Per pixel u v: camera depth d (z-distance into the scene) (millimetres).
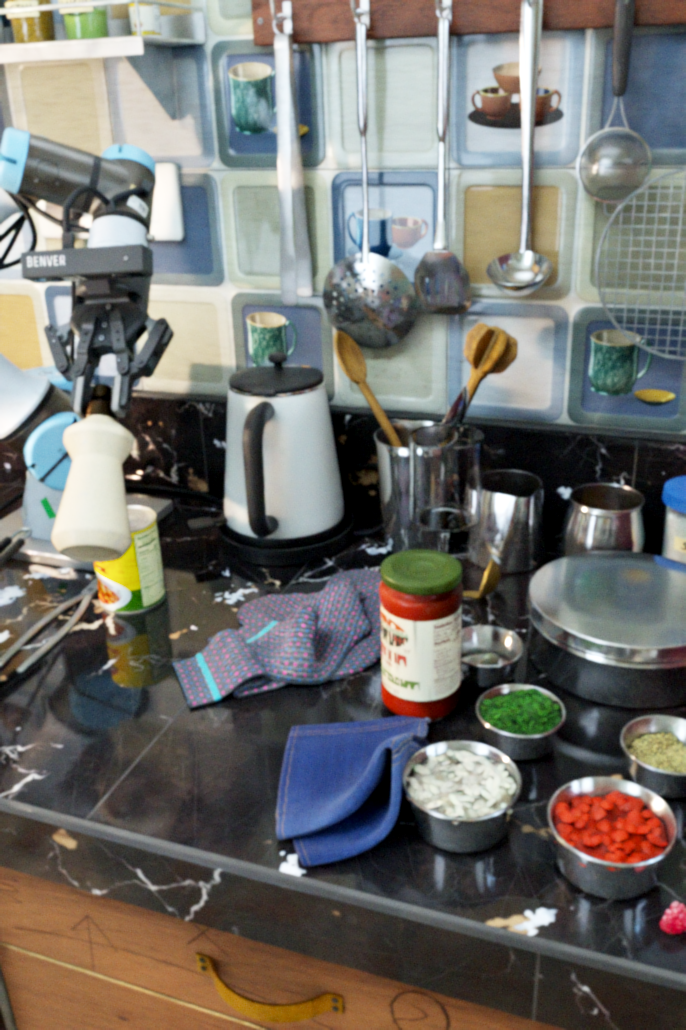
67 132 1266
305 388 1125
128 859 760
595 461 1175
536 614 924
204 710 903
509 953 655
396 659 848
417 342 1212
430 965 687
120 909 832
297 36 1096
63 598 1115
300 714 892
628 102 1020
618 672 869
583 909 670
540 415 1193
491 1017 722
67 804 788
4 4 1223
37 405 1052
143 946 842
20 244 1362
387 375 1245
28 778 820
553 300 1131
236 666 929
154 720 891
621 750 828
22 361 1445
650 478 1159
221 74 1161
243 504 1170
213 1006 841
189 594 1114
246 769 822
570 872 681
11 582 1156
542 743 805
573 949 639
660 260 1046
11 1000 957
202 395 1354
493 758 766
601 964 631
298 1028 811
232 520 1194
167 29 1159
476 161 1097
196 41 1130
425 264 1127
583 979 640
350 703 905
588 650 873
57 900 860
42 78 1247
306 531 1172
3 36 1181
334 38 1082
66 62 1226
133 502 1332
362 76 1066
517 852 722
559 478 1201
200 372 1342
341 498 1216
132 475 1437
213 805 781
